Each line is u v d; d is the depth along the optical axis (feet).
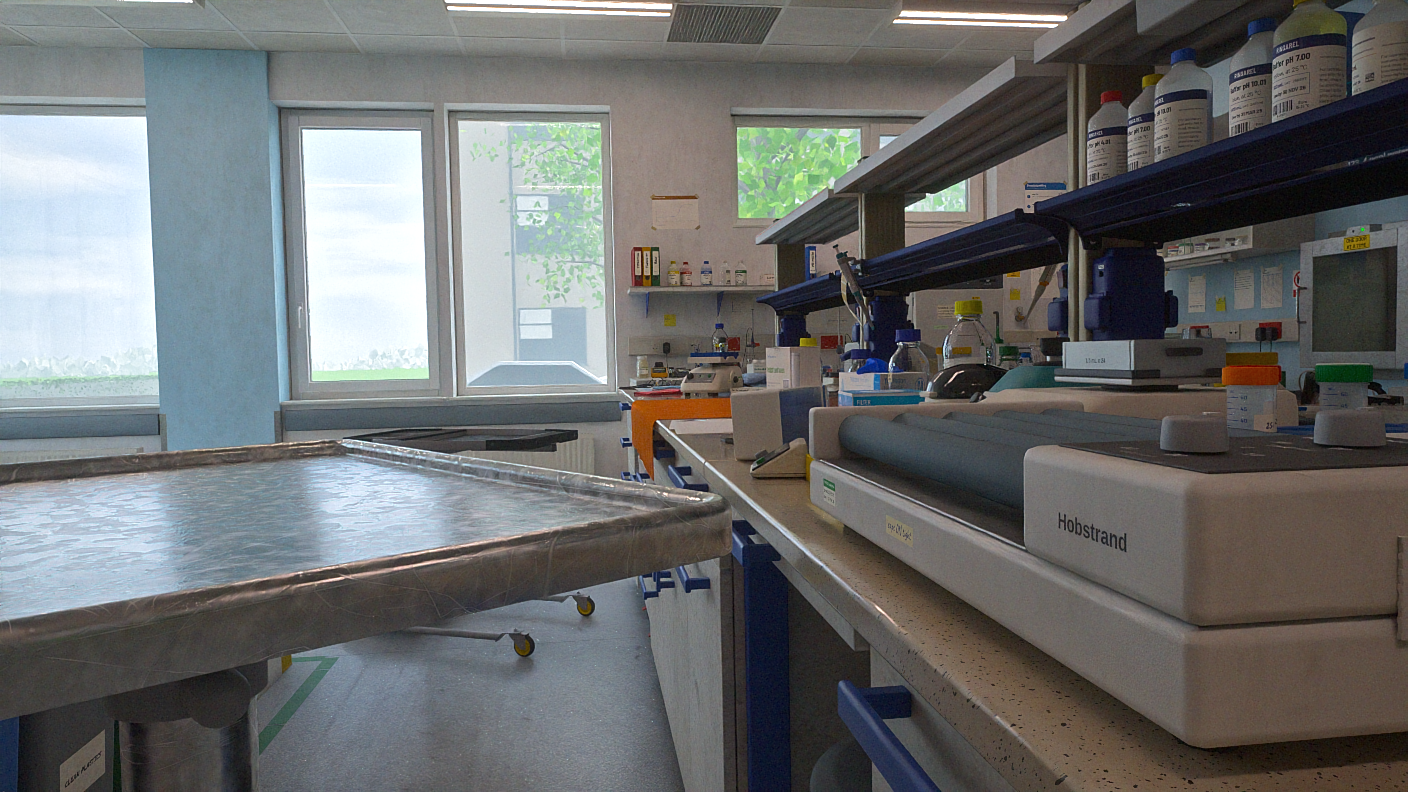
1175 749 1.000
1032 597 1.211
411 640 10.974
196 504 2.310
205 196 17.606
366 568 1.358
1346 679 0.914
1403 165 3.226
